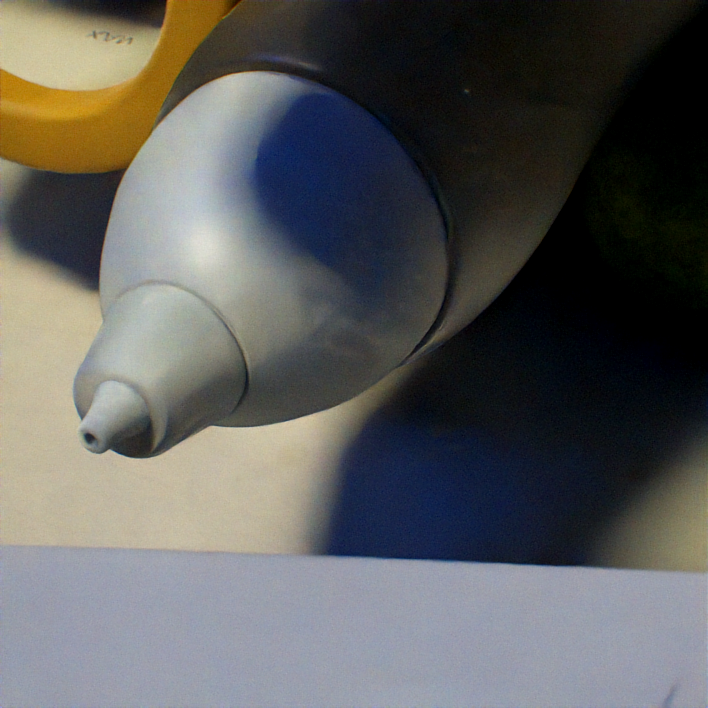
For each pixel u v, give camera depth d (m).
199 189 0.284
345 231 0.286
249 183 0.284
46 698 0.052
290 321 0.282
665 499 0.416
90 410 0.268
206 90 0.304
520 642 0.058
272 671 0.055
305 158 0.287
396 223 0.292
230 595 0.061
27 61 0.427
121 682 0.054
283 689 0.053
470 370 0.452
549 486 0.418
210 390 0.277
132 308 0.278
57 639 0.056
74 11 0.447
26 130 0.413
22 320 0.460
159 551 0.065
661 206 0.424
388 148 0.295
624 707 0.053
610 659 0.057
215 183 0.284
